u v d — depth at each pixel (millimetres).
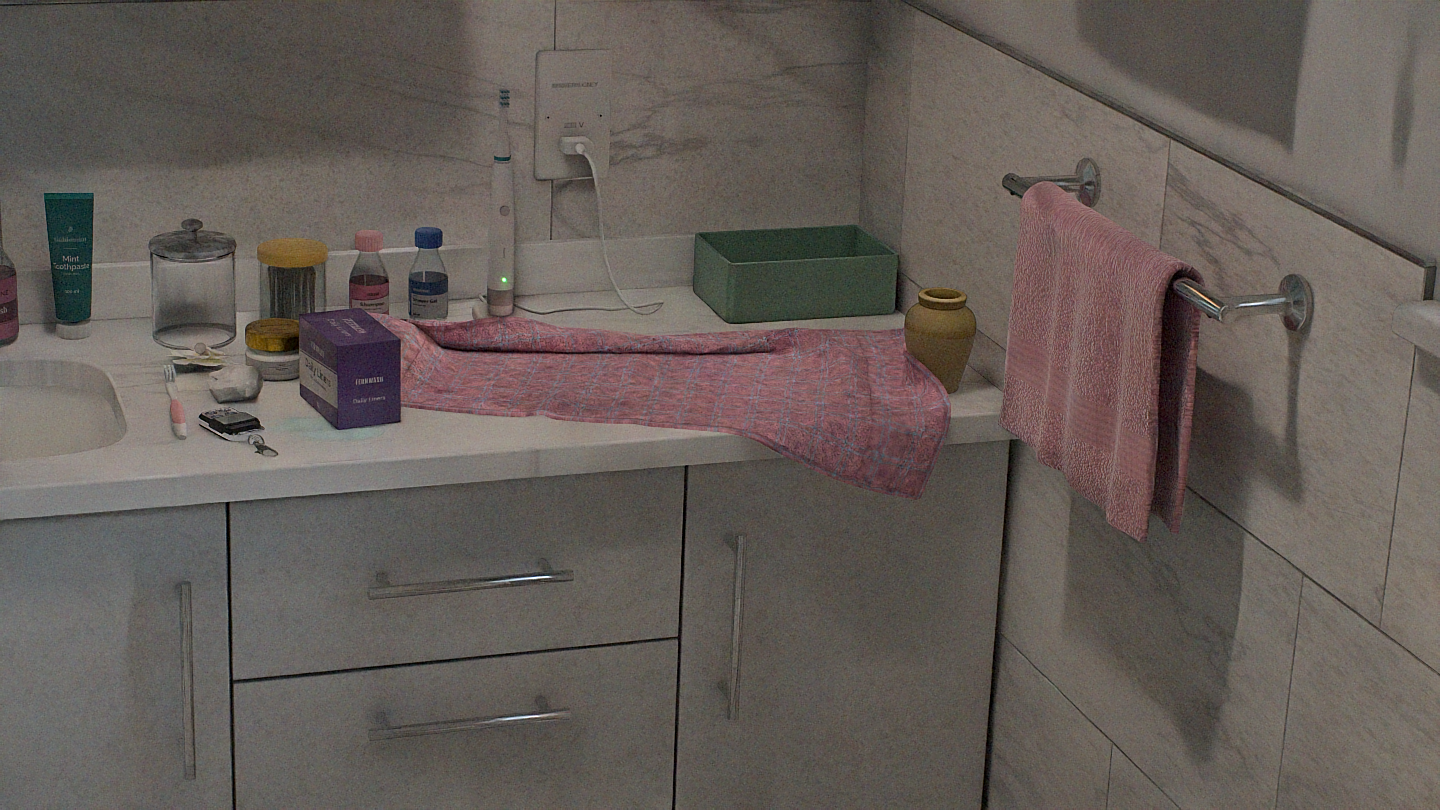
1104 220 2425
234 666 2621
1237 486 2390
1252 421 2357
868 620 2828
